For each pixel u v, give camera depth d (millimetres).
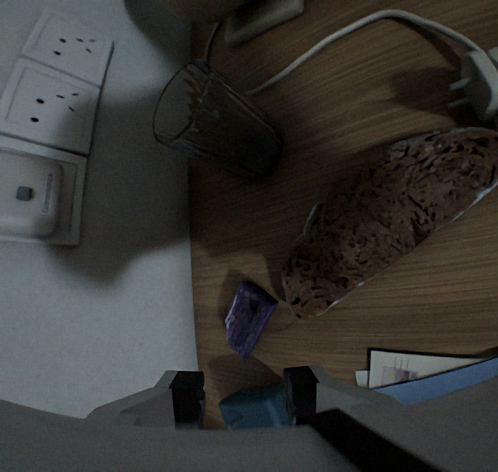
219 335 237
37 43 154
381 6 147
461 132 106
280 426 149
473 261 110
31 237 147
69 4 183
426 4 123
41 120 160
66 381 152
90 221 194
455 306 114
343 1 171
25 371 131
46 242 157
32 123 154
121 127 230
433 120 128
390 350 136
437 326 120
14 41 142
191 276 276
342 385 63
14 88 140
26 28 150
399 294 138
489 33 97
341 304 162
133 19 254
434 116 127
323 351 167
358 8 161
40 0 157
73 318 169
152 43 278
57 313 160
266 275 207
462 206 107
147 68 267
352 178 150
